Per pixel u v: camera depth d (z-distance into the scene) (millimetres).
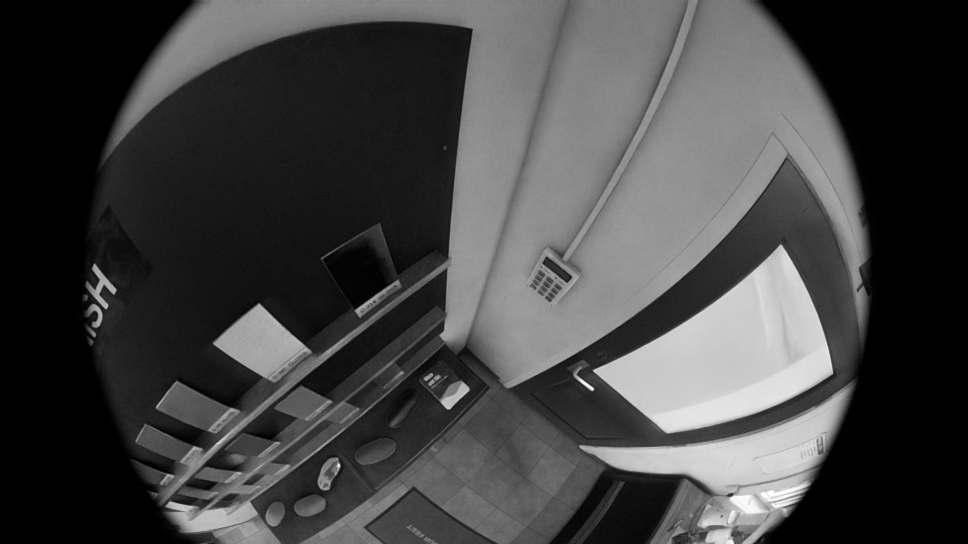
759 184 184
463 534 995
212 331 160
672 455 702
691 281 406
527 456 1438
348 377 540
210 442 155
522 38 251
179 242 92
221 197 118
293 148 155
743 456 326
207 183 98
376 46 139
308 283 273
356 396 673
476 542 956
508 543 962
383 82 176
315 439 591
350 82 152
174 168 60
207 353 159
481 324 1346
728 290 336
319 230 242
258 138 120
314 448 569
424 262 470
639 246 462
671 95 234
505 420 1601
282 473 460
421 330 658
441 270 470
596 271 594
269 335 241
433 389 1031
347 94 159
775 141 114
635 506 763
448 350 1182
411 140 262
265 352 243
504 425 1577
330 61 121
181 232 91
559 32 279
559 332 866
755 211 219
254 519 534
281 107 119
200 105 53
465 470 1333
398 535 913
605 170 426
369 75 160
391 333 587
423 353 876
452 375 1086
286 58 89
